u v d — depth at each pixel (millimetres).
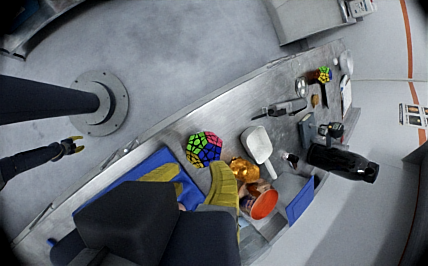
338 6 693
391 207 299
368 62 1059
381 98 820
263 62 1451
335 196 519
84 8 563
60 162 723
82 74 688
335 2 689
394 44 670
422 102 456
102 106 747
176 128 288
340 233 375
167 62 1008
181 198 292
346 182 537
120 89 853
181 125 292
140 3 771
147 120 1034
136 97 958
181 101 1134
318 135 609
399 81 799
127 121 960
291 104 395
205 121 316
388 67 864
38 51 460
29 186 553
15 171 181
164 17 896
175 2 894
